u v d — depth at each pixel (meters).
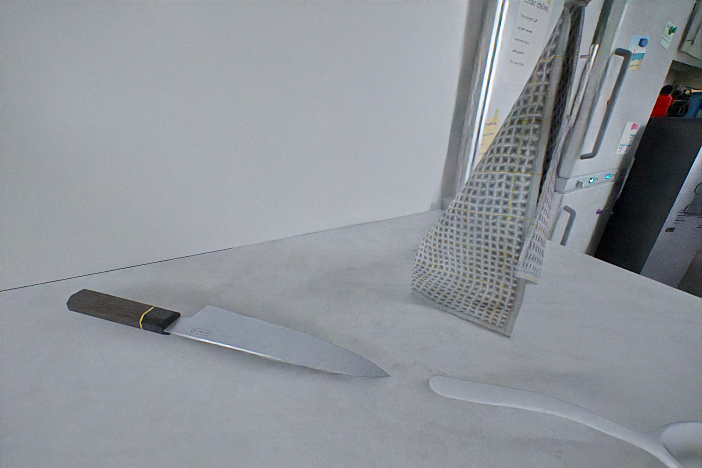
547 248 0.521
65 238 0.376
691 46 2.090
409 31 0.500
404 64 0.518
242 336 0.294
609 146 1.221
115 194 0.385
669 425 0.217
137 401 0.239
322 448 0.211
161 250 0.436
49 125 0.333
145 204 0.405
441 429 0.226
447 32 0.536
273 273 0.420
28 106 0.320
